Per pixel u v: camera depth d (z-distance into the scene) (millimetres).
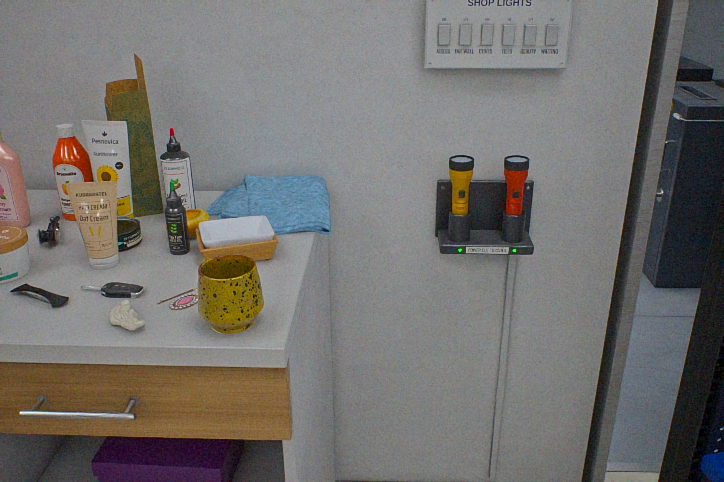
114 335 896
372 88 1344
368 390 1639
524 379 1608
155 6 1297
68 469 1320
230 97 1363
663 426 2051
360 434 1694
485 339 1568
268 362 875
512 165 1307
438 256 1487
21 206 1221
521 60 1279
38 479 1298
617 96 1331
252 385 904
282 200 1280
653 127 1353
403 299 1534
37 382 917
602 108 1342
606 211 1429
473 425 1669
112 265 1083
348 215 1456
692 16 3622
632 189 1464
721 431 1201
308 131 1385
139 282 1036
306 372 1095
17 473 1223
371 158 1403
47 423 945
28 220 1242
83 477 1300
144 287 1020
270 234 1083
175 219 1098
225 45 1321
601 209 1428
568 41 1262
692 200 2707
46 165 1437
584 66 1310
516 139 1374
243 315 876
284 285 1024
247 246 1073
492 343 1571
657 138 1362
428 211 1445
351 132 1382
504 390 1623
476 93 1340
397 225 1461
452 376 1613
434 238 1470
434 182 1418
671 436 1274
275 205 1256
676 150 2664
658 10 1327
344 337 1581
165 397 918
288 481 995
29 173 1446
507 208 1361
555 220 1442
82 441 1395
